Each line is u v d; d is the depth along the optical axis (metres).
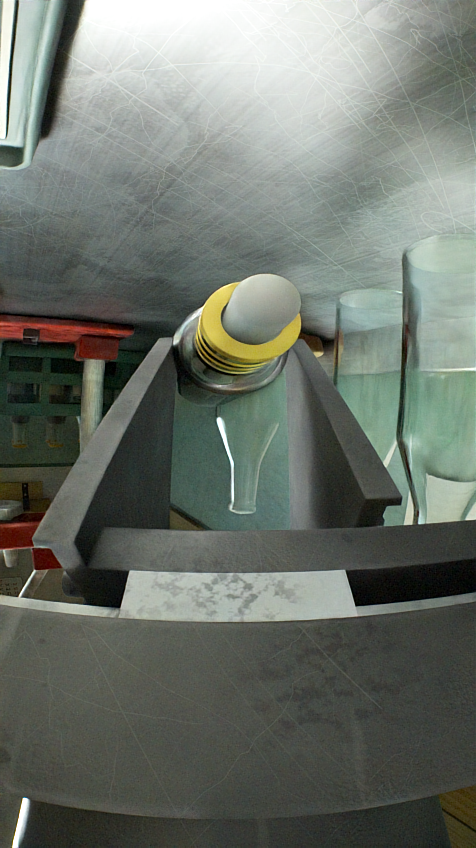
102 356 0.450
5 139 0.083
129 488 0.056
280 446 0.604
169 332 0.487
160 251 0.206
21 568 1.393
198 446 0.855
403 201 0.130
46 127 0.084
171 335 0.510
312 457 0.070
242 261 0.221
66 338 0.470
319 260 0.211
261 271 0.238
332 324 0.392
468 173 0.101
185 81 0.069
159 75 0.066
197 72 0.065
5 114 0.069
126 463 0.054
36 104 0.062
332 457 0.056
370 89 0.068
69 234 0.175
